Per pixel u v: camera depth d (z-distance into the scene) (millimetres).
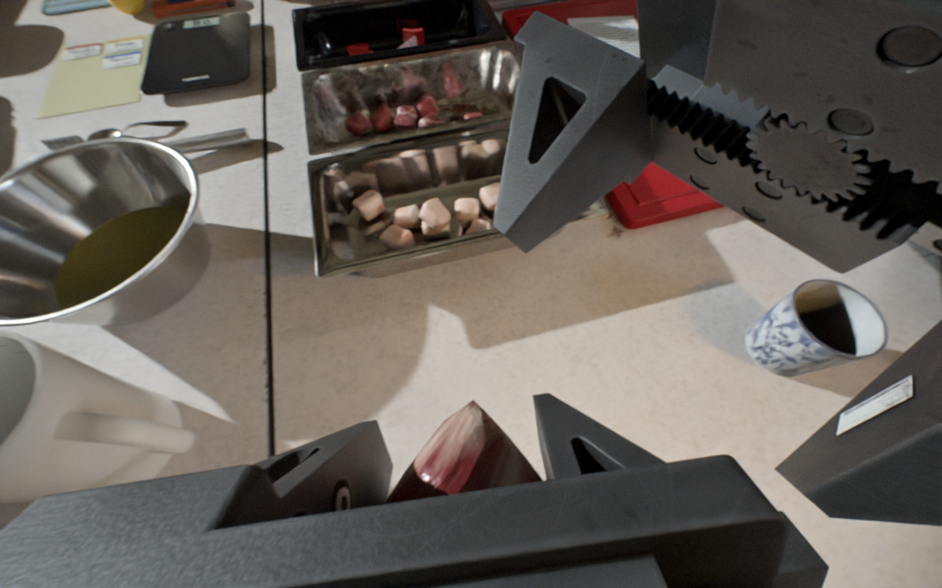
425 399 391
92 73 651
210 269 465
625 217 487
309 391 395
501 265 470
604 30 686
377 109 569
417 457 82
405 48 578
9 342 272
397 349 417
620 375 404
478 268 468
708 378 403
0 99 619
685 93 99
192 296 448
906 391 57
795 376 404
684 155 99
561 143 82
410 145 477
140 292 374
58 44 694
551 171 83
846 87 52
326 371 405
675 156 103
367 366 408
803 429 379
